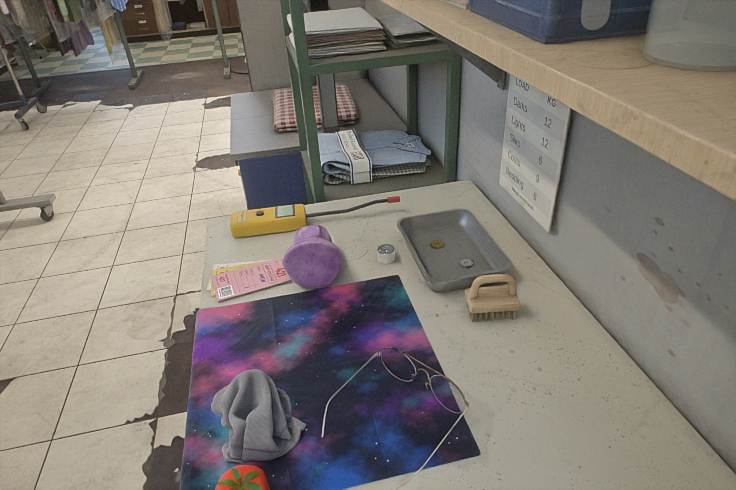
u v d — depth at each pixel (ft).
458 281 2.632
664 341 2.048
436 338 2.407
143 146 12.161
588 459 1.850
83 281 7.654
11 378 6.076
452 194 3.594
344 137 4.527
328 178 4.135
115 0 11.143
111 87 16.747
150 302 7.148
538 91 2.596
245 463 1.904
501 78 3.008
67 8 11.243
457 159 4.027
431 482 1.807
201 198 9.738
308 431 2.008
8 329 6.819
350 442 1.955
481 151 3.535
